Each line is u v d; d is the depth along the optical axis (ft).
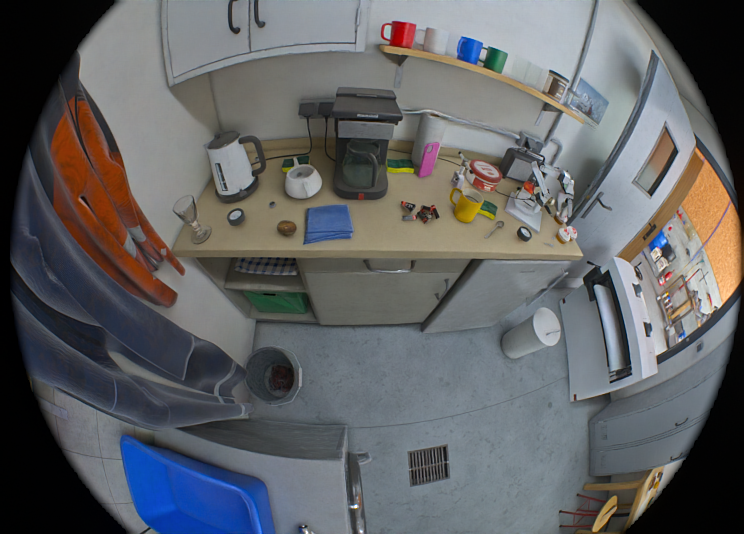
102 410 0.376
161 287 1.262
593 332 3.785
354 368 4.152
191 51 0.955
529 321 3.823
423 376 4.170
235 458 1.062
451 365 4.333
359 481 1.641
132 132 0.945
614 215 3.013
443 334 4.722
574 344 4.365
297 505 0.928
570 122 2.519
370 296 3.189
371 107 1.743
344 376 4.039
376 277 2.764
